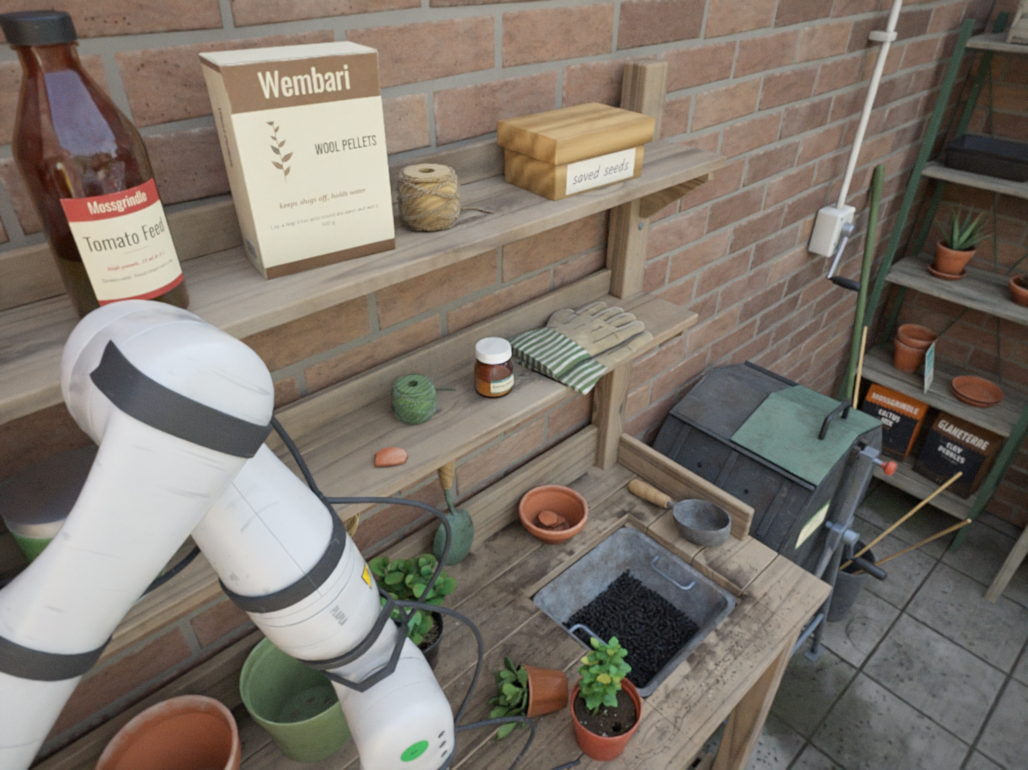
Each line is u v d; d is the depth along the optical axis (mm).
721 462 1455
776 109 1388
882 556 2366
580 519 1231
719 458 1460
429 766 665
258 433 386
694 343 1574
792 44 1323
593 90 999
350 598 516
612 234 1136
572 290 1115
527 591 1149
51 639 350
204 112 652
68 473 611
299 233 629
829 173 1690
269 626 497
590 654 891
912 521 2503
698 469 1482
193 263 663
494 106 888
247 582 473
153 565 374
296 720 957
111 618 370
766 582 1167
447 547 638
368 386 898
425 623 941
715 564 1199
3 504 578
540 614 1109
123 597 368
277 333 808
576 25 926
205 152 667
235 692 964
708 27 1121
